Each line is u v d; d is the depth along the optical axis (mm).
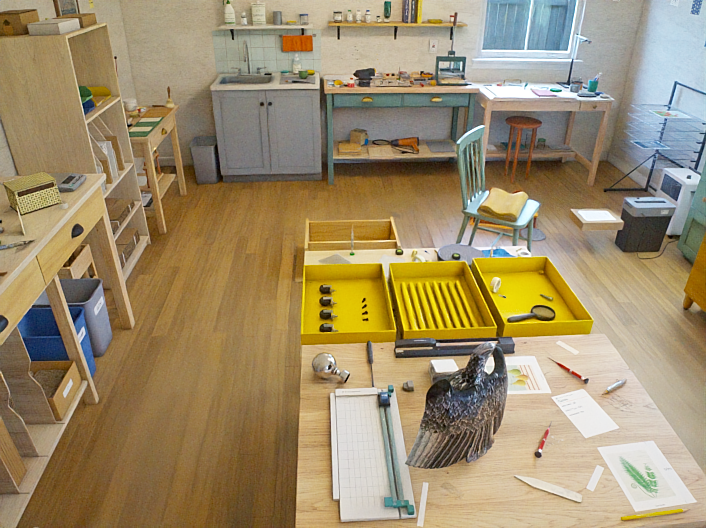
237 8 4507
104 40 3086
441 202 4452
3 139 2751
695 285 2971
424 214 4246
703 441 2252
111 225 3204
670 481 1166
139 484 2068
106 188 3082
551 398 1399
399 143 4946
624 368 1500
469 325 1803
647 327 2970
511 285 1999
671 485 1157
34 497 1999
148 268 3504
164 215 4211
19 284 1802
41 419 2120
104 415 2380
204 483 2080
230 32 4600
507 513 1106
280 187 4715
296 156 4671
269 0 4491
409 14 4481
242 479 2099
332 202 4439
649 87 4645
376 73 4751
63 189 2332
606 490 1151
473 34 4730
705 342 2849
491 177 4959
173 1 4444
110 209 3398
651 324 2995
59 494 2015
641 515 1087
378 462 1208
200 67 4737
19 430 1913
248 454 2207
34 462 1966
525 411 1360
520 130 4560
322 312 1824
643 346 2824
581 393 1414
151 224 4071
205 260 3599
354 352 1562
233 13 4433
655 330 2946
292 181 4839
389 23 4464
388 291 1987
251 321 3010
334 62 4789
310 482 1174
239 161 4662
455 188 4719
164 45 4621
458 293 1972
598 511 1106
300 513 1106
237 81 4667
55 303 2146
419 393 1417
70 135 2785
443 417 1105
